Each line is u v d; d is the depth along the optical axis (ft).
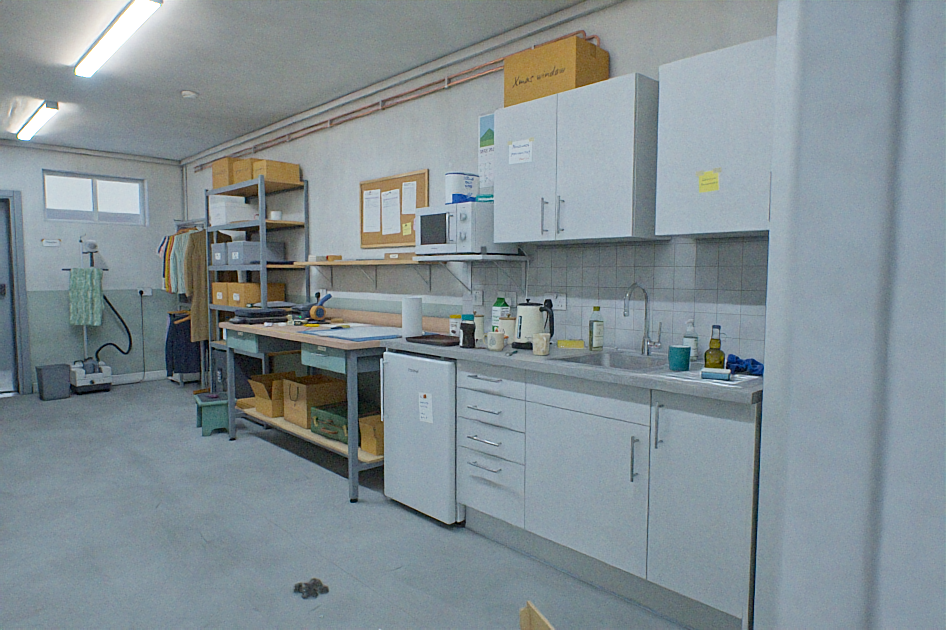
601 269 9.779
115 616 7.380
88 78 13.594
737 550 6.480
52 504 10.923
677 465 6.940
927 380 0.939
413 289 13.439
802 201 1.092
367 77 13.466
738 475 6.432
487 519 9.605
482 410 9.048
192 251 18.975
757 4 7.862
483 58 11.514
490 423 9.143
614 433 7.540
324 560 8.831
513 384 8.756
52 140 20.036
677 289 8.838
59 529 9.865
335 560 8.832
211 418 15.536
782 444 1.245
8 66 12.814
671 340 8.947
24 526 9.977
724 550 6.585
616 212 8.311
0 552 9.052
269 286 17.438
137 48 11.759
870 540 1.041
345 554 9.020
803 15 1.076
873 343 1.023
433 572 8.487
